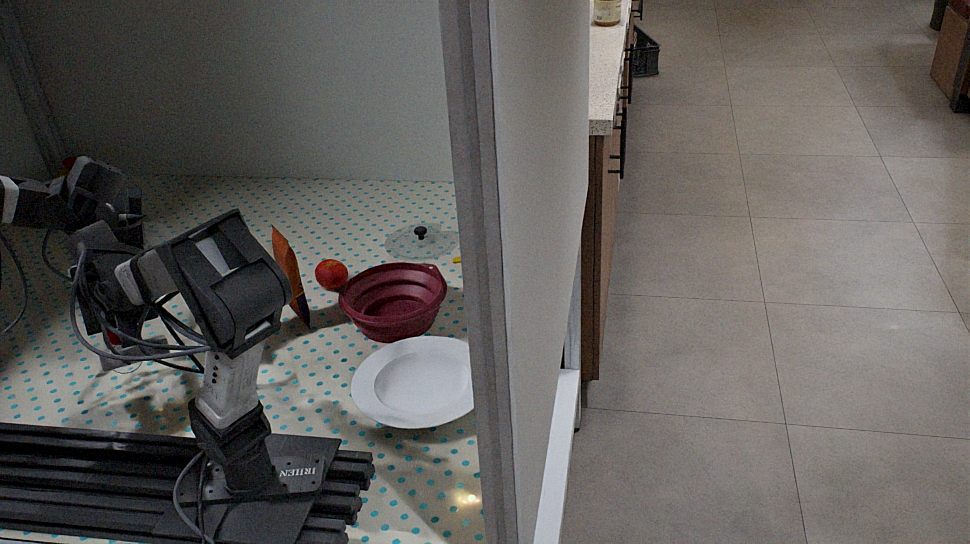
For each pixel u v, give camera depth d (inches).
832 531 78.88
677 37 208.89
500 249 30.18
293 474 45.29
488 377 34.04
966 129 152.54
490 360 33.53
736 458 87.36
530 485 40.65
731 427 91.27
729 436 90.13
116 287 41.30
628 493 84.17
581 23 60.19
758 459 87.08
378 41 73.38
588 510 82.62
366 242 70.81
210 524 43.21
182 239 34.94
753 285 114.21
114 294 41.18
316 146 80.20
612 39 95.96
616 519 81.47
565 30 48.30
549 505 71.72
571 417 80.85
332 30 73.57
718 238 125.30
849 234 124.04
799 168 143.40
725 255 121.14
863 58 187.57
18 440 49.95
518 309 33.62
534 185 37.06
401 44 73.16
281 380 55.73
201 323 35.00
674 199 136.61
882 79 176.04
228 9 74.22
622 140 86.44
